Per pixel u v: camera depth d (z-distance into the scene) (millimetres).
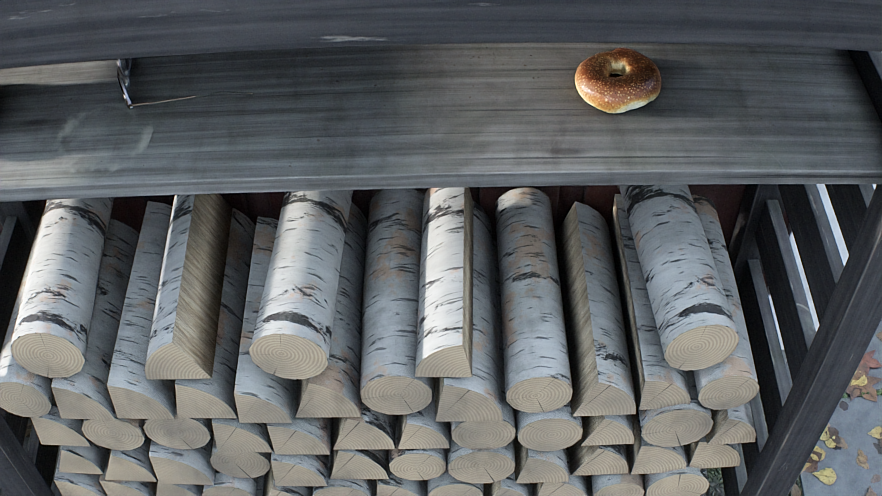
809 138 1096
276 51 1218
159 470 1570
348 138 1112
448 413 1430
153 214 1610
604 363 1404
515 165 1077
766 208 1597
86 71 1213
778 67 1179
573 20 757
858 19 744
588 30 764
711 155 1081
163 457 1538
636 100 1113
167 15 750
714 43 770
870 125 1111
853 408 2111
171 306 1365
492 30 765
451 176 1075
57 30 757
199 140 1119
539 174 1072
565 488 1625
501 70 1180
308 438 1490
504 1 745
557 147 1093
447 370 1364
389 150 1097
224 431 1486
